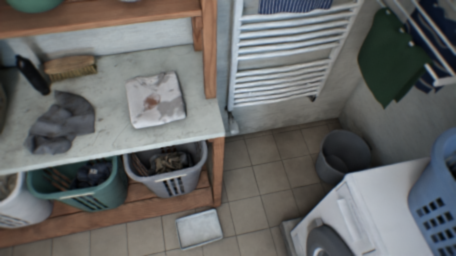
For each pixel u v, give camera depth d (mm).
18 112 1074
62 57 1203
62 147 992
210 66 985
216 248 1696
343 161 1996
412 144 1499
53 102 1101
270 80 1504
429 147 1397
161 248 1686
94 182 1630
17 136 1026
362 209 874
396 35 941
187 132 1058
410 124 1490
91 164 1758
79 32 1124
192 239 1714
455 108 1232
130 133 1048
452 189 643
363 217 874
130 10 789
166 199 1758
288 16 1167
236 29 1181
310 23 1341
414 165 947
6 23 748
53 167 1531
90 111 1077
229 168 1947
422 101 1392
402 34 929
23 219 1541
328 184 1915
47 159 987
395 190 902
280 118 2010
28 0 730
